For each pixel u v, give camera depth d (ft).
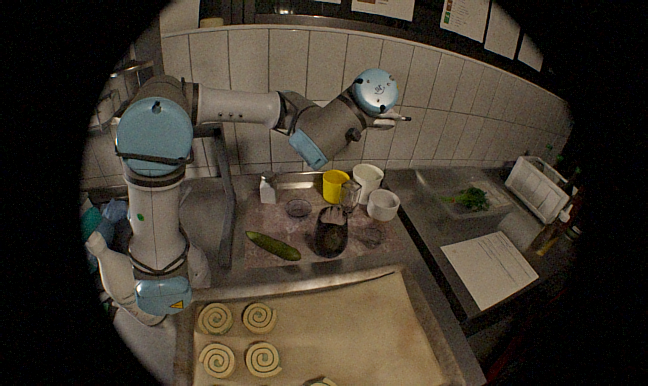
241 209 2.158
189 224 1.922
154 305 0.865
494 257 1.967
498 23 2.103
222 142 1.729
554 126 3.051
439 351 1.276
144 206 0.690
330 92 2.074
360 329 1.375
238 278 1.590
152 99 0.522
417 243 2.183
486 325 3.425
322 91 2.051
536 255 2.011
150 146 0.557
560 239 2.245
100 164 1.832
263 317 1.308
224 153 1.793
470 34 2.169
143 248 0.781
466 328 3.401
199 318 1.224
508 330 3.891
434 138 2.686
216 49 1.587
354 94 0.929
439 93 2.301
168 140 0.582
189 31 1.412
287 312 1.424
